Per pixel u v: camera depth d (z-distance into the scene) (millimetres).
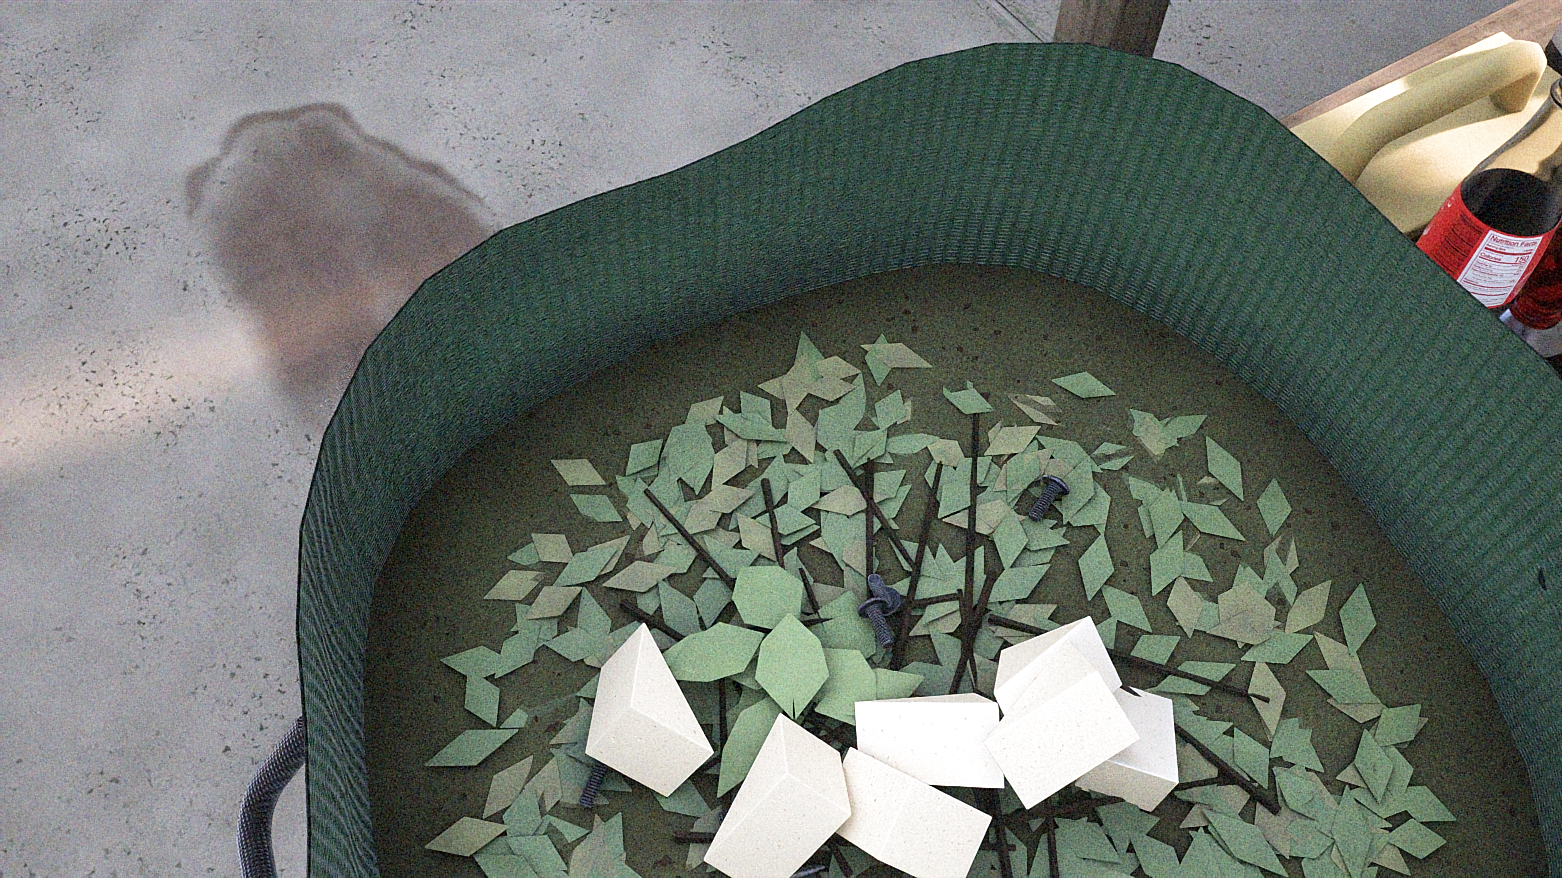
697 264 569
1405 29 1237
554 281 539
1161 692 511
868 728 489
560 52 1225
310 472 960
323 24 1252
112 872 794
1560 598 463
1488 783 492
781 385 596
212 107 1187
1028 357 603
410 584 543
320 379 1007
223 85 1204
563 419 591
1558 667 467
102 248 1089
